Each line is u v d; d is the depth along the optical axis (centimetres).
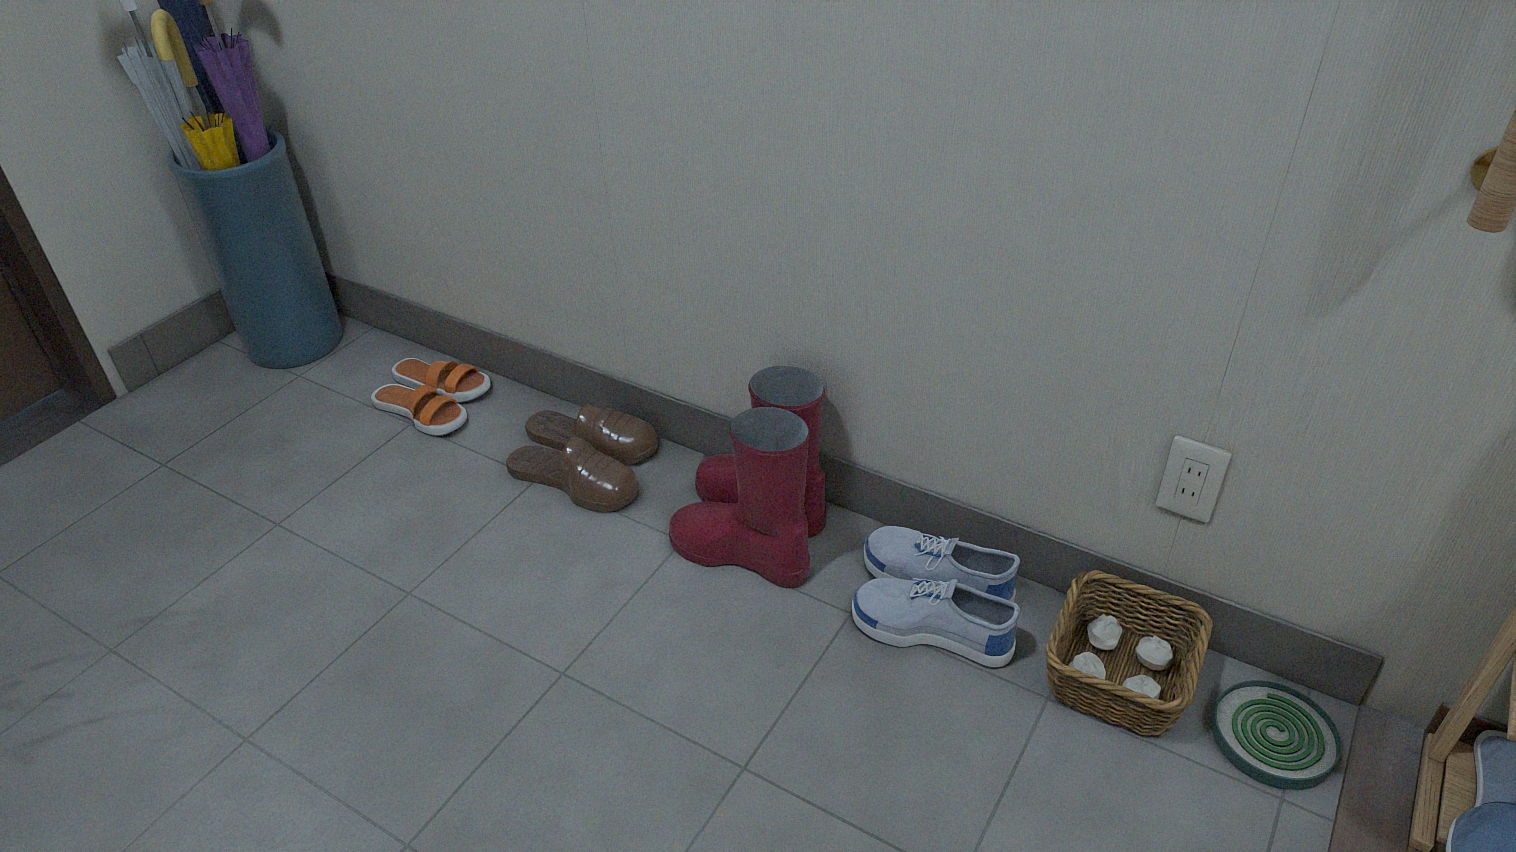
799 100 137.9
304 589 165.4
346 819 135.0
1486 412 114.5
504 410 198.8
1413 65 100.4
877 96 131.7
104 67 184.0
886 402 159.1
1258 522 136.9
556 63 156.2
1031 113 122.6
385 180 193.2
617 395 191.2
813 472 163.9
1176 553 146.5
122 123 189.6
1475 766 131.7
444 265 198.1
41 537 175.9
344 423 197.1
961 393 150.7
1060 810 133.4
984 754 139.8
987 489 158.2
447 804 136.2
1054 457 148.3
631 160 159.0
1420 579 129.4
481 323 202.1
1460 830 122.5
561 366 195.2
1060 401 142.6
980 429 152.5
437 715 146.7
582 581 165.2
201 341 215.8
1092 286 130.7
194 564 170.2
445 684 150.8
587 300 182.2
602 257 174.2
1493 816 121.5
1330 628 140.1
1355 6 100.3
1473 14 95.9
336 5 174.2
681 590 163.2
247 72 181.7
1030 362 141.7
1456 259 107.7
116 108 187.9
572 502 179.0
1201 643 141.9
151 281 203.4
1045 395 143.3
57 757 143.1
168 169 199.4
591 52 151.6
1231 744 138.5
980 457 155.4
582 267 178.1
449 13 161.9
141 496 183.0
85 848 132.8
